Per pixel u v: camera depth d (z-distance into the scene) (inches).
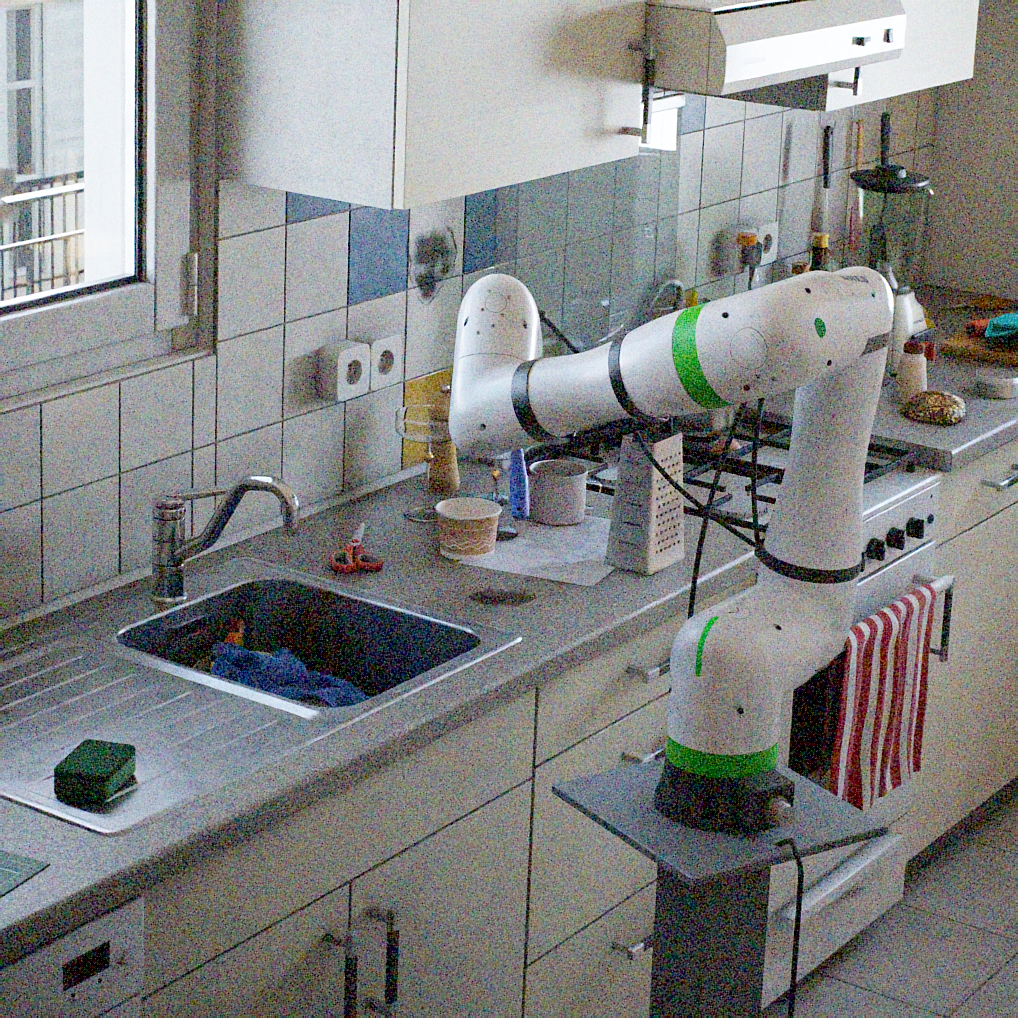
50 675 128.06
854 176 189.74
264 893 118.44
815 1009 169.51
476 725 131.22
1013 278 216.96
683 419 172.90
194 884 113.93
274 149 139.03
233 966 117.43
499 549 148.89
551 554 148.42
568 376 121.15
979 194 217.29
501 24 139.39
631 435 146.26
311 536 149.80
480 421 123.97
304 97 137.18
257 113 139.24
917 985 173.26
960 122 217.04
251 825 114.05
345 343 153.01
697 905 121.50
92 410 136.33
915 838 182.86
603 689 141.54
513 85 141.38
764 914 123.32
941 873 189.98
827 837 119.61
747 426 181.09
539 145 144.59
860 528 124.19
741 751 119.17
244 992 118.49
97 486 137.73
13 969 102.97
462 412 124.61
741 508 161.09
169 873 109.76
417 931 129.97
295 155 138.28
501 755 133.77
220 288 143.37
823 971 174.61
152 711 124.18
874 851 172.76
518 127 142.51
